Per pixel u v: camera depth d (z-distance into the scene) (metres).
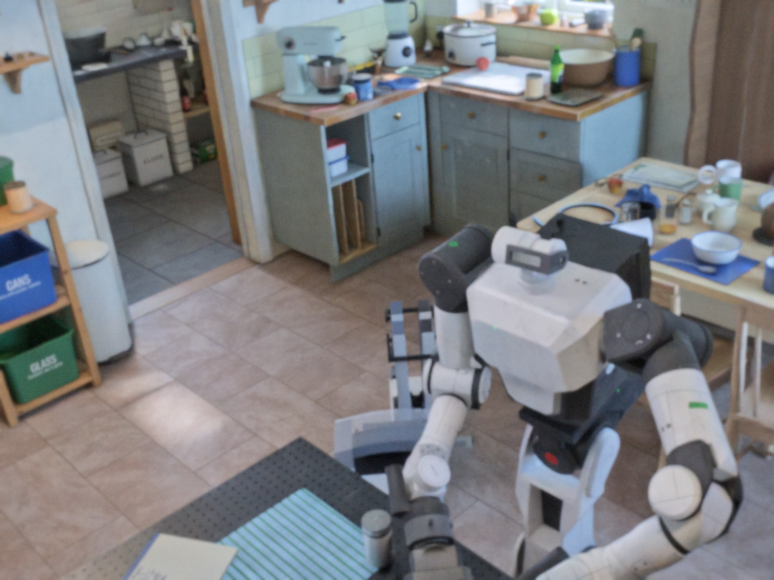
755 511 2.915
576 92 4.091
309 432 3.471
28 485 3.311
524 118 4.148
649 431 3.321
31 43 3.638
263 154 4.590
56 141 3.837
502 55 4.845
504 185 4.406
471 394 1.806
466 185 4.616
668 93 4.210
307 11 4.566
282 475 2.181
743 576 2.678
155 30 6.312
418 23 5.138
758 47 3.749
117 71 5.615
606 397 1.649
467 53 4.650
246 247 4.868
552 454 1.773
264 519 2.045
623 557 1.310
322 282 4.593
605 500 3.012
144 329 4.294
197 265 4.886
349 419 3.060
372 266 4.714
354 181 4.576
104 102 6.207
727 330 3.900
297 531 2.002
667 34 4.098
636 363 1.446
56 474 3.356
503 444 3.317
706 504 1.250
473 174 4.547
